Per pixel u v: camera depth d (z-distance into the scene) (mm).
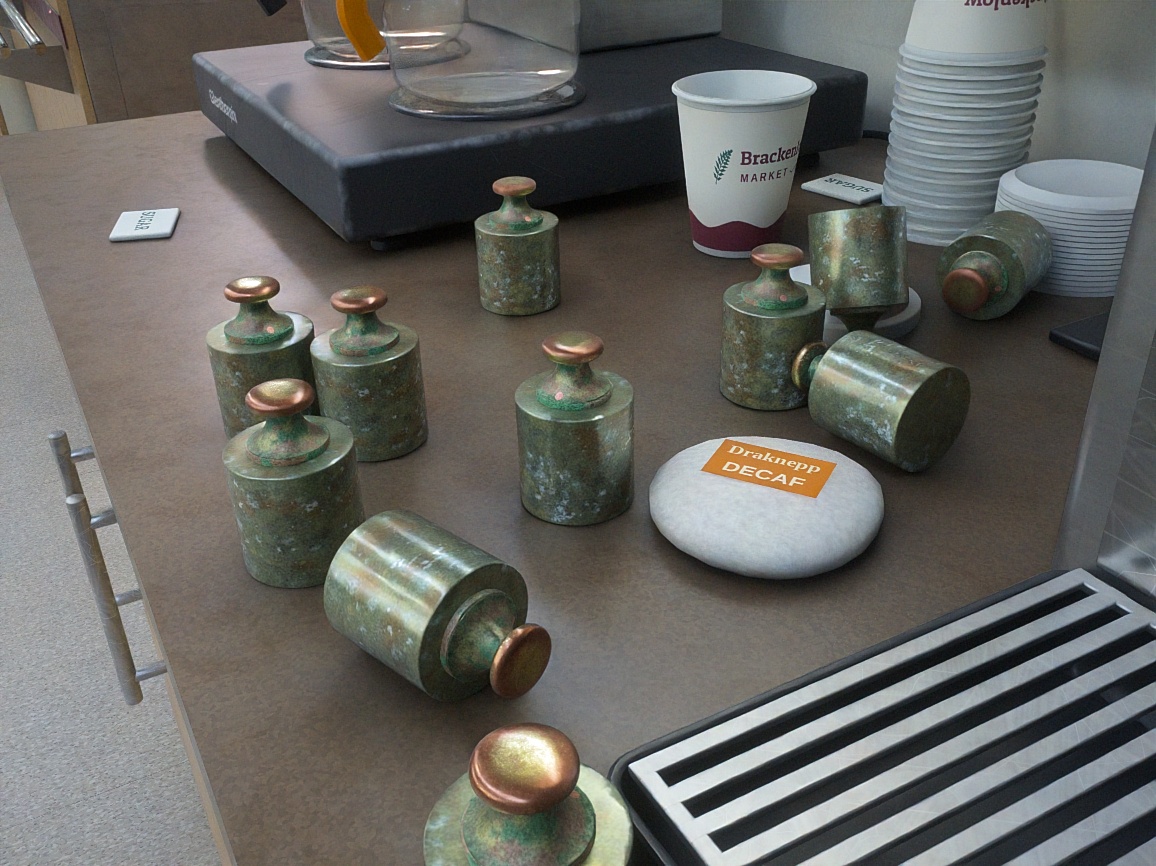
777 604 428
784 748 302
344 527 444
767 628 416
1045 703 314
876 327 627
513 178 667
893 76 999
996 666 378
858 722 311
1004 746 353
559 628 419
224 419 550
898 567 446
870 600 429
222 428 566
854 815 283
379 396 515
